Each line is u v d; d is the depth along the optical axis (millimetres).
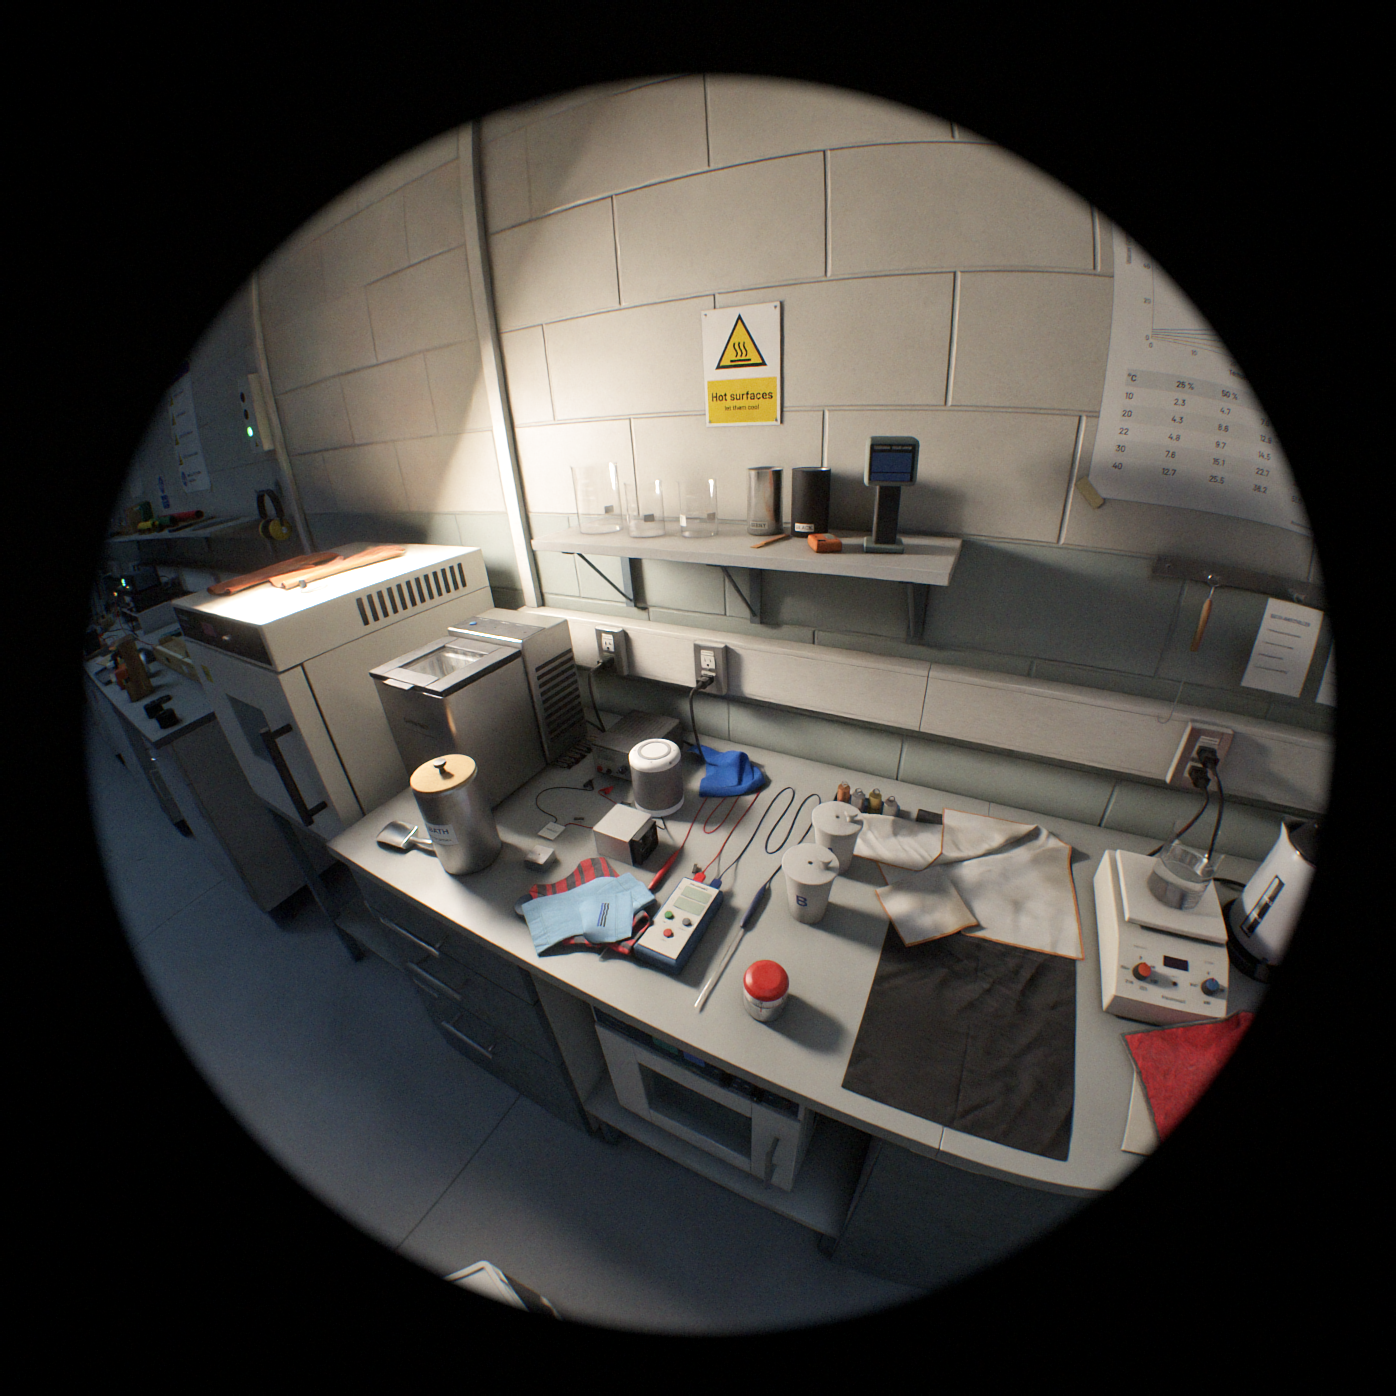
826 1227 940
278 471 1760
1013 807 1081
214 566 2381
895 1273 883
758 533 971
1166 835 952
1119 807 975
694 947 818
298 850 1572
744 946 828
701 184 821
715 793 1155
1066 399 745
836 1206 974
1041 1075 617
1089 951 768
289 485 1724
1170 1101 539
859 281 798
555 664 1224
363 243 1168
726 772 1203
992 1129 569
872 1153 811
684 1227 1136
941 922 841
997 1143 555
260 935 1902
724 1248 1092
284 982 1725
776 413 951
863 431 903
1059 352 721
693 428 1036
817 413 923
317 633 1025
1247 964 671
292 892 1969
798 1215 965
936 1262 781
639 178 856
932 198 695
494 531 1399
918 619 985
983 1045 662
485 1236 1100
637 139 820
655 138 808
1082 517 806
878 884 922
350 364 1372
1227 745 777
